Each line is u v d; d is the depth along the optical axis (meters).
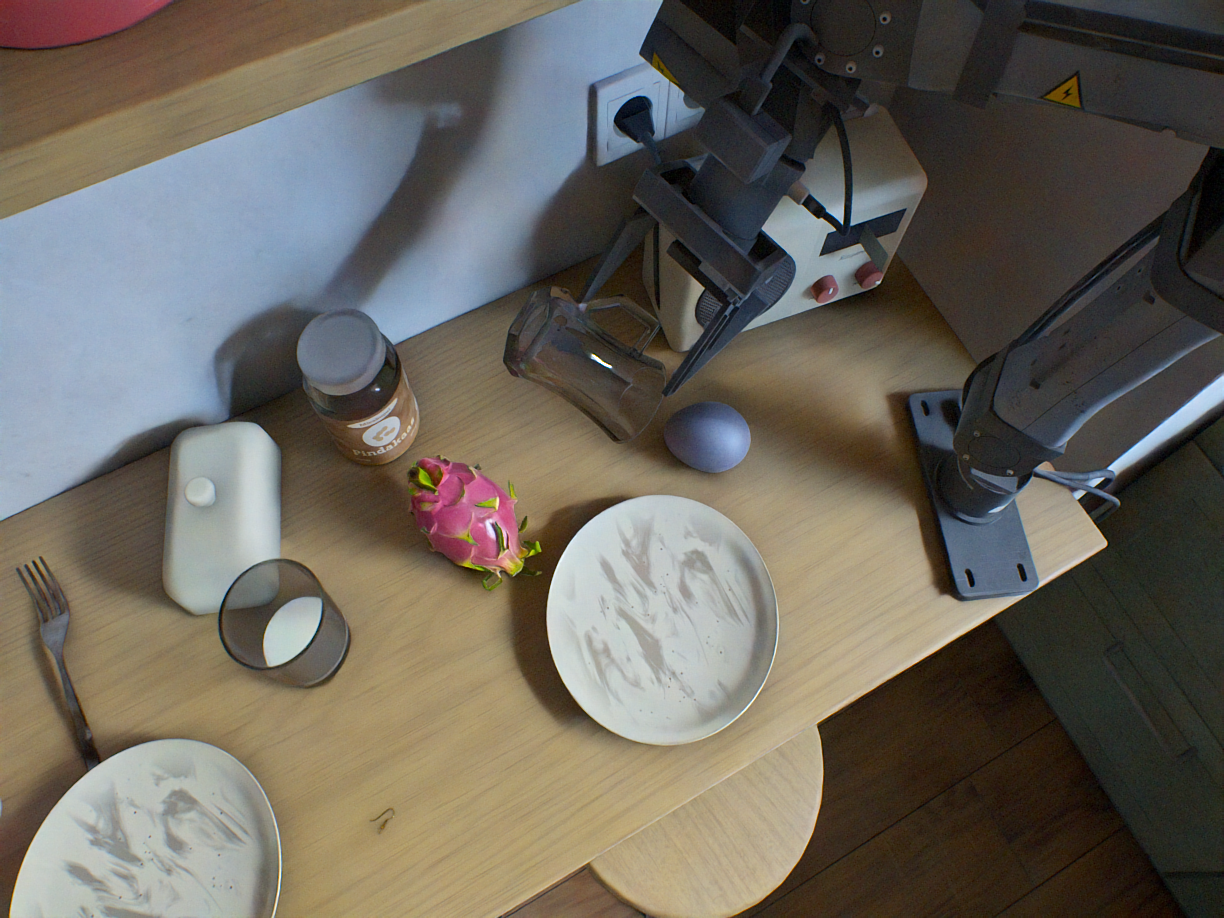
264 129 0.566
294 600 0.699
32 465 0.711
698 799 0.917
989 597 0.720
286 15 0.320
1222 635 1.071
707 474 0.765
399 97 0.597
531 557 0.733
